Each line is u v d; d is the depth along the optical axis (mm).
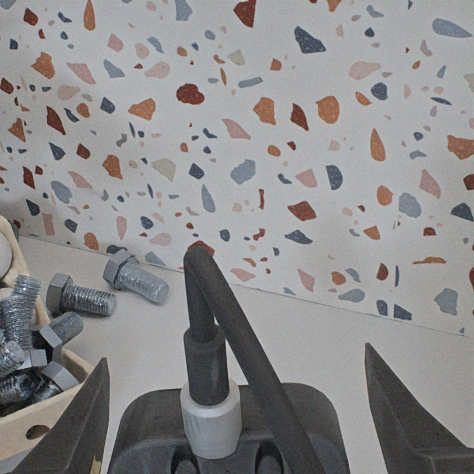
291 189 755
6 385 669
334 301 800
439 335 769
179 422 200
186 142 770
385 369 334
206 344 177
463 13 624
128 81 759
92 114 792
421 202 715
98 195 839
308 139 723
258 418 200
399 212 727
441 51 644
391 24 648
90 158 819
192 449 194
